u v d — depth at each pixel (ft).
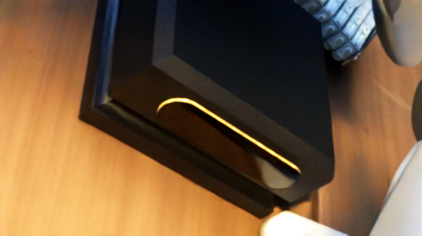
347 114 1.204
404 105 1.381
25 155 0.702
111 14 0.849
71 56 0.809
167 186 0.822
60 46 0.804
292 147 0.809
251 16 0.858
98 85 0.780
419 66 1.526
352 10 1.181
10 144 0.696
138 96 0.745
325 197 1.042
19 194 0.677
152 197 0.797
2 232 0.646
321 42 0.955
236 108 0.764
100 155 0.771
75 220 0.709
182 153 0.823
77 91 0.791
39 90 0.753
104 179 0.760
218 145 0.795
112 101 0.772
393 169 1.229
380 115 1.289
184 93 0.740
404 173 0.360
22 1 0.795
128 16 0.800
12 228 0.655
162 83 0.730
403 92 1.406
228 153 0.805
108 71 0.795
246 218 0.894
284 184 0.847
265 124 0.785
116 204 0.756
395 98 1.367
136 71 0.726
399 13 0.761
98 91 0.775
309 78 0.888
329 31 1.155
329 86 1.205
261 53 0.836
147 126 0.797
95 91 0.774
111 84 0.752
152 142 0.800
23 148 0.705
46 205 0.693
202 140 0.789
